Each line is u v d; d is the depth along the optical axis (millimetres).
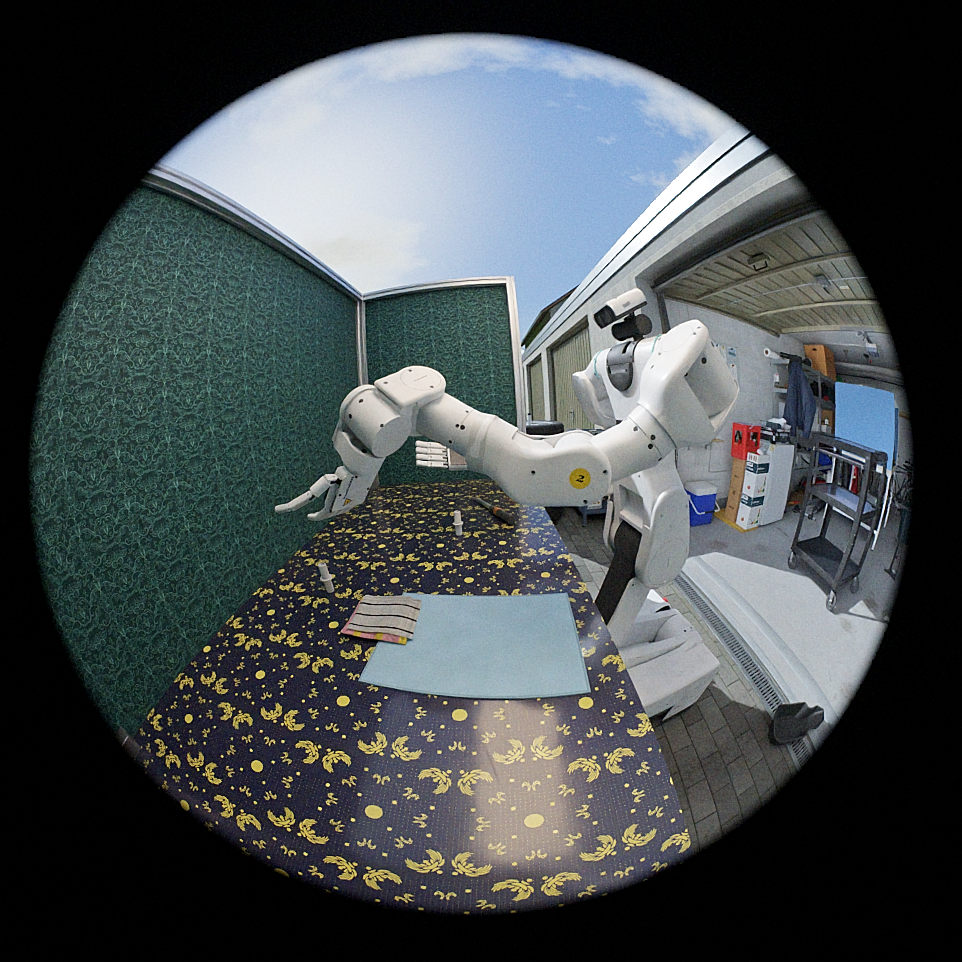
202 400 410
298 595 556
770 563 1280
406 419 424
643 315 465
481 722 280
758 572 1259
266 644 386
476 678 356
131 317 159
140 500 246
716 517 2229
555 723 263
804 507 1024
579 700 293
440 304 1237
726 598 1181
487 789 176
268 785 116
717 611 1117
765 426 1731
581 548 2159
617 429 385
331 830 84
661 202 945
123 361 173
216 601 403
